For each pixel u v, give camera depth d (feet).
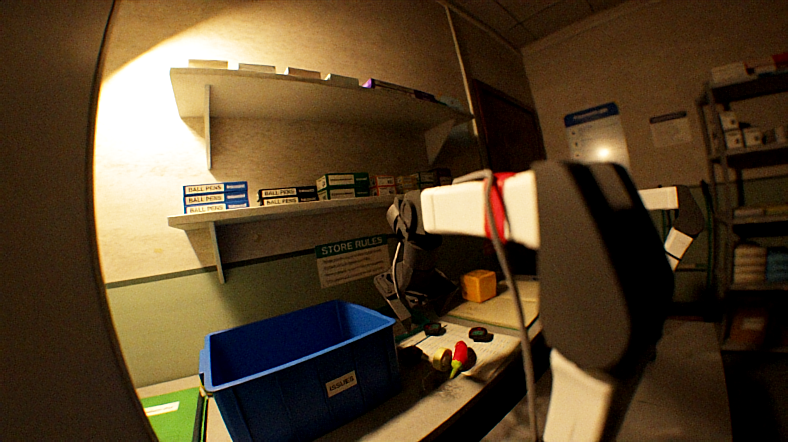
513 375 3.417
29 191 0.201
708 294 3.462
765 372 1.782
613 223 0.376
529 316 2.325
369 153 3.299
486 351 1.944
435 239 1.237
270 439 1.030
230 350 1.630
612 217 0.382
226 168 2.255
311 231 2.766
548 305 0.459
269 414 1.056
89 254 0.388
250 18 2.371
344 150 3.080
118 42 1.512
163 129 1.877
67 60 0.261
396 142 3.588
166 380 1.703
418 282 1.378
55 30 0.199
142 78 1.714
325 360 1.292
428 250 1.217
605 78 5.350
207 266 2.092
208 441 1.085
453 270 4.128
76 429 0.184
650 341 0.395
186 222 1.430
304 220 2.727
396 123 3.396
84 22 0.283
